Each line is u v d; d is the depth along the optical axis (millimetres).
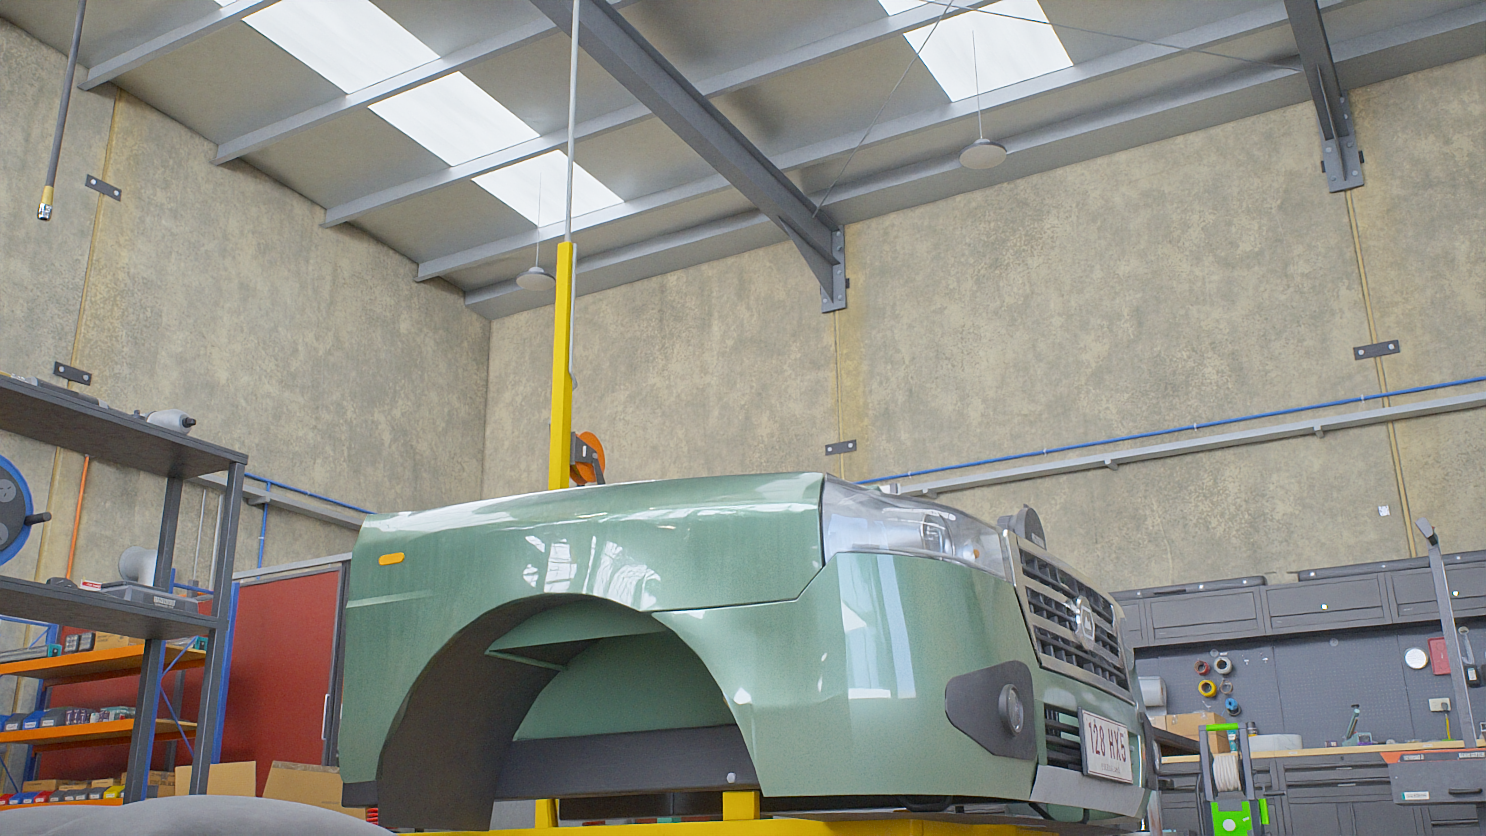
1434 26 9679
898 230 12015
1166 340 10467
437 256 13290
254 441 11217
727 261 12901
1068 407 10718
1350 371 9704
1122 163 11090
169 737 7982
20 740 7949
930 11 9580
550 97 10748
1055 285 11081
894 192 11770
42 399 2491
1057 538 10455
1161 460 10217
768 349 12362
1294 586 9226
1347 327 9803
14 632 9122
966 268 11552
